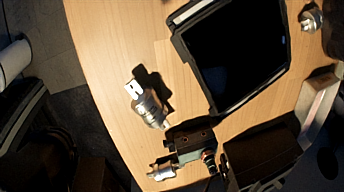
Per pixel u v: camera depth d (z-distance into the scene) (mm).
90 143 1469
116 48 129
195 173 267
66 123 1284
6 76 541
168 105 171
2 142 459
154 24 122
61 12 761
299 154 166
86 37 118
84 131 1366
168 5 115
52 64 947
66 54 935
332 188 158
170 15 119
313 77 176
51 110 1175
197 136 176
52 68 965
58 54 918
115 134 187
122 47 129
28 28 725
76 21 108
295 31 133
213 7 113
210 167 149
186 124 191
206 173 275
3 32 621
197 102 174
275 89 180
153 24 122
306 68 167
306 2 109
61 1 718
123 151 207
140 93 139
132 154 213
